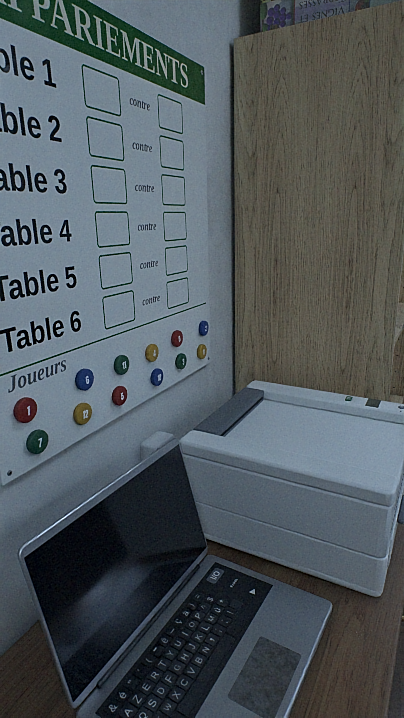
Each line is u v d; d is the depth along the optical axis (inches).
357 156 38.19
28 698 22.66
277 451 30.43
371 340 41.64
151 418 36.39
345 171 38.92
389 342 40.94
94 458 30.74
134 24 29.29
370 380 42.65
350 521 27.40
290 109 39.66
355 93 37.04
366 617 26.68
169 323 36.07
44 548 21.16
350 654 24.46
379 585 27.70
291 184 41.29
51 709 22.12
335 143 38.71
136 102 29.47
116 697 22.08
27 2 21.65
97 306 28.43
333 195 39.87
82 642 22.22
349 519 27.39
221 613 26.65
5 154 21.55
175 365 37.63
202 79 36.22
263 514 30.29
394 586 28.85
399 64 35.15
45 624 20.75
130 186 29.91
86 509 23.42
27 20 21.76
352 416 37.92
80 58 24.92
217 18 38.27
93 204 27.09
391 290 39.71
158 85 31.30
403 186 37.20
